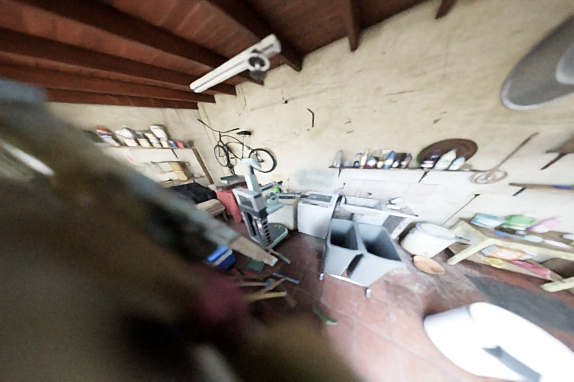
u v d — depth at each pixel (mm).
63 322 143
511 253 1261
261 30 837
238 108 2042
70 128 254
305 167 2087
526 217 1146
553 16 726
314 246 1820
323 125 1605
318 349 168
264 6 749
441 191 1427
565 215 1114
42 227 99
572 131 889
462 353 739
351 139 1548
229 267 1523
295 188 2468
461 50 909
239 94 1896
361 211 1639
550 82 756
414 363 799
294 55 1216
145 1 639
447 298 1139
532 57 797
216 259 1316
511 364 542
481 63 902
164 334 251
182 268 180
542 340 592
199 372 228
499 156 1099
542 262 1369
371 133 1423
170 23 773
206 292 208
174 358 215
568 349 834
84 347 136
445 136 1178
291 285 1295
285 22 882
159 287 159
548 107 880
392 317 1021
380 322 994
